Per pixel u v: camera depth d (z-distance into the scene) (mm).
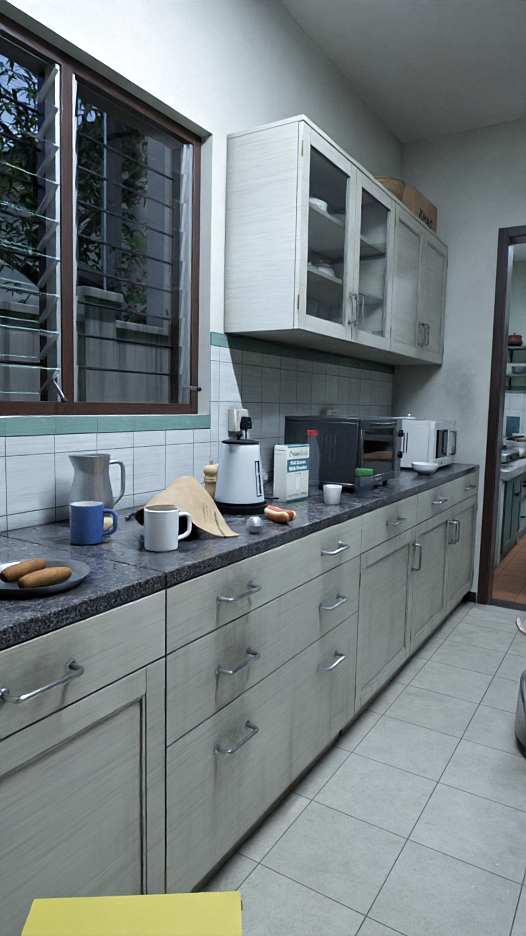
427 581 2795
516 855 1573
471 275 3518
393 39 2620
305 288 2088
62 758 986
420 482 2651
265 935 1319
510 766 1973
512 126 3337
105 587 1064
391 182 2880
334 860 1547
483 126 3417
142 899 681
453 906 1406
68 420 1636
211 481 1939
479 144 3437
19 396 3878
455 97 3103
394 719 2262
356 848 1591
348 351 2894
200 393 2207
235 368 2302
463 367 3584
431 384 3694
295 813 1725
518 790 1847
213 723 1346
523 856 1569
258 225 2115
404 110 3258
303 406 2797
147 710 1149
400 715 2292
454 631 3170
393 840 1623
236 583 1385
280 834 1638
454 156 3516
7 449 1483
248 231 2139
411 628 2604
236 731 1432
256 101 2306
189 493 1518
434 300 3421
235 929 644
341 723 1997
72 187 1661
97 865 1073
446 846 1603
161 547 1320
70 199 1658
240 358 2326
